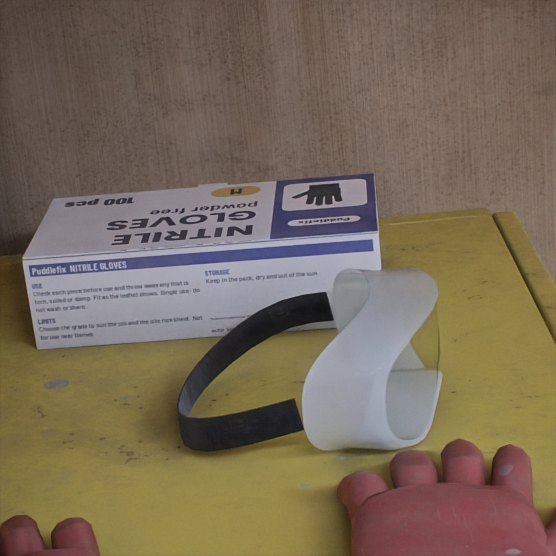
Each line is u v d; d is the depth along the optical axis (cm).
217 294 105.3
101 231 108.3
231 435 87.1
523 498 76.7
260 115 132.1
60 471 90.4
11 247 135.7
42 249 106.0
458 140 133.4
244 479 87.4
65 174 133.5
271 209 109.2
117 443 93.0
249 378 99.8
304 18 129.2
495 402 93.3
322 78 131.1
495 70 131.3
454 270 113.7
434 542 72.6
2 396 100.8
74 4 128.2
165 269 104.8
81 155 132.9
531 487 78.9
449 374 97.5
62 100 131.1
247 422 86.4
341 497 81.3
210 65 130.4
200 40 129.6
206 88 131.1
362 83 131.3
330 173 134.2
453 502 75.6
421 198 135.3
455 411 92.7
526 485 78.6
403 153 133.7
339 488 81.6
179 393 98.7
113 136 132.4
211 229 106.5
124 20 128.8
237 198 112.2
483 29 130.0
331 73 131.0
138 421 95.5
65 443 93.7
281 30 129.5
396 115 132.5
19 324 112.1
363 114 132.3
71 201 115.3
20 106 131.2
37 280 105.4
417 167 134.2
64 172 133.4
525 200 135.6
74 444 93.4
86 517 85.1
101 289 105.5
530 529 73.2
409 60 130.8
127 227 108.6
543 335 101.6
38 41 129.2
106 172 133.5
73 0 128.0
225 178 134.0
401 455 83.3
